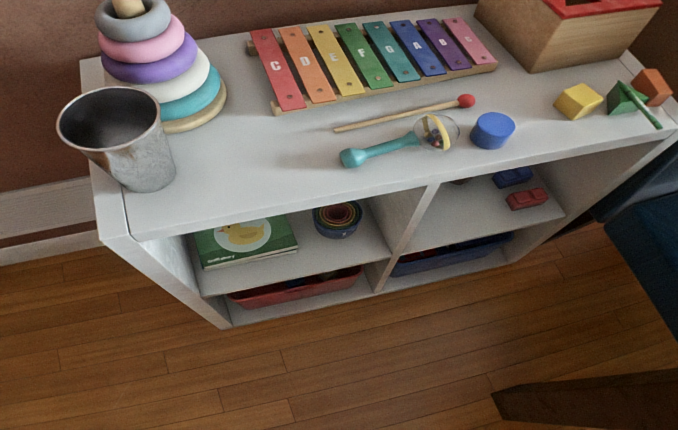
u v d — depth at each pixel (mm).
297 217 881
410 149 556
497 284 1196
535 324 1146
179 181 524
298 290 1027
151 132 418
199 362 1076
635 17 562
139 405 1021
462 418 1031
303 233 865
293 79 569
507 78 621
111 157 418
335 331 1124
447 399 1052
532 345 1119
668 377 520
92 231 1136
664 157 697
